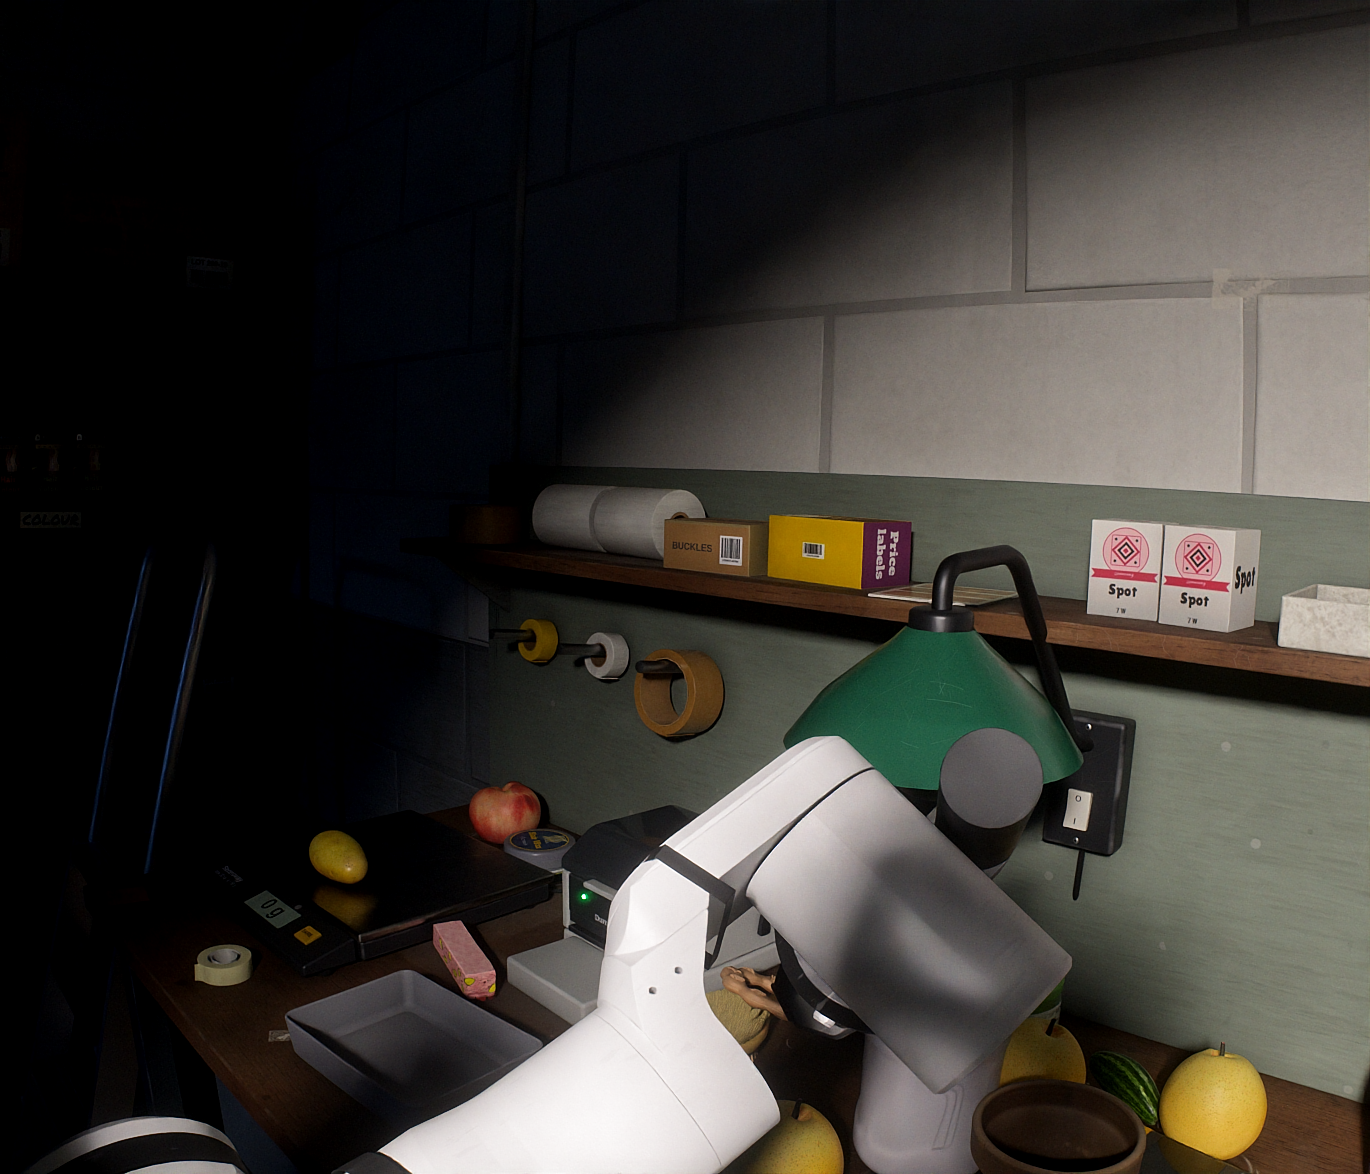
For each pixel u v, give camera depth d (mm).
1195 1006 826
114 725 1555
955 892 320
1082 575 890
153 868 1313
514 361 1454
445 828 1289
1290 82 734
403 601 1729
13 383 1923
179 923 1038
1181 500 821
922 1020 306
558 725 1418
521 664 1467
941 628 635
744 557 1011
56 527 1604
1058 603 860
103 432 1709
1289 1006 766
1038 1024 750
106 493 1726
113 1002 1272
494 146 1484
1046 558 913
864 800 339
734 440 1195
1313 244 740
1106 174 860
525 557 1198
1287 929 768
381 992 887
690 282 1225
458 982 948
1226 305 798
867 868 324
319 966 947
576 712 1389
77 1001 1374
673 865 318
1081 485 885
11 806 1991
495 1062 823
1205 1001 819
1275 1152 672
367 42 1746
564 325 1392
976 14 930
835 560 947
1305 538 749
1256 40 750
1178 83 802
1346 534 725
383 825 1286
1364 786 723
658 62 1236
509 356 1453
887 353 1043
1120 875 876
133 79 2004
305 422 1958
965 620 637
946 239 984
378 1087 715
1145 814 858
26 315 1842
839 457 1094
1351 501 721
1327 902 744
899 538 954
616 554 1200
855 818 334
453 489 1601
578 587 1367
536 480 1415
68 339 1997
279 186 1825
